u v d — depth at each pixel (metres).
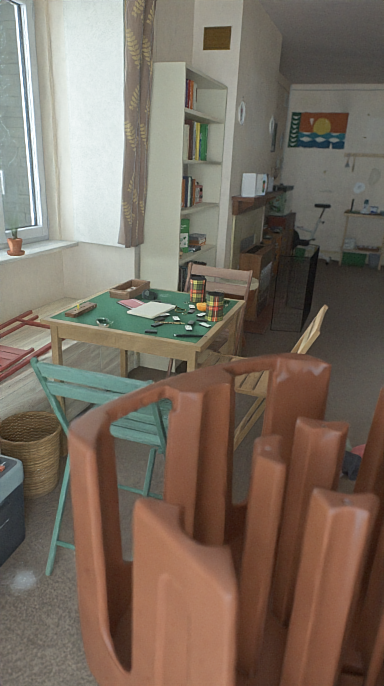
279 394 1.435
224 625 0.653
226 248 3.885
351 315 4.848
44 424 2.175
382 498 1.300
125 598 1.266
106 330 1.977
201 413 1.196
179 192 2.895
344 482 2.262
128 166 2.655
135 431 1.718
